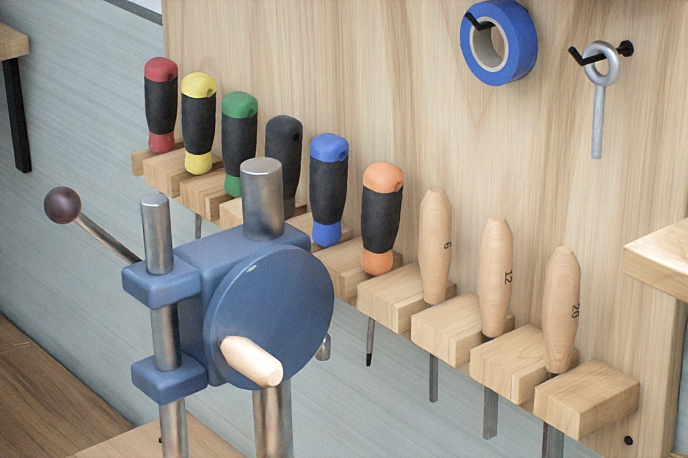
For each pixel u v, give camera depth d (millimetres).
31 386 1934
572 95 1025
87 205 1787
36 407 1886
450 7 1103
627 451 1089
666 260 852
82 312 1899
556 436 1101
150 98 1429
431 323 1139
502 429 1236
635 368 1055
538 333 1121
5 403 1897
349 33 1216
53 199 1091
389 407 1369
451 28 1109
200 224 1454
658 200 988
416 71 1159
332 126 1277
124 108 1630
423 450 1344
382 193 1166
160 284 1092
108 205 1739
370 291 1189
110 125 1671
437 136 1162
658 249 865
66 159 1798
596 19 985
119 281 1777
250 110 1326
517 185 1101
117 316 1813
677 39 933
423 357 1300
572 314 1040
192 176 1428
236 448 1653
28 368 1976
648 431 1063
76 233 1839
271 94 1342
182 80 1371
